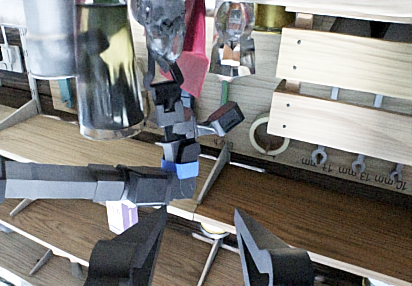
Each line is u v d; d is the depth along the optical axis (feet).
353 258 1.801
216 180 2.472
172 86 1.220
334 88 2.037
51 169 1.100
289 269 0.423
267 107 2.369
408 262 1.780
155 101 1.222
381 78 0.893
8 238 4.424
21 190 0.979
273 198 2.294
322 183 2.500
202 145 2.827
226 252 3.129
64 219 3.454
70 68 1.182
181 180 1.381
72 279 3.885
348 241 1.927
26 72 3.399
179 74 1.218
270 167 2.632
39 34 1.103
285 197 2.313
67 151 2.787
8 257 4.115
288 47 0.977
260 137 2.495
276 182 2.488
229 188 2.381
